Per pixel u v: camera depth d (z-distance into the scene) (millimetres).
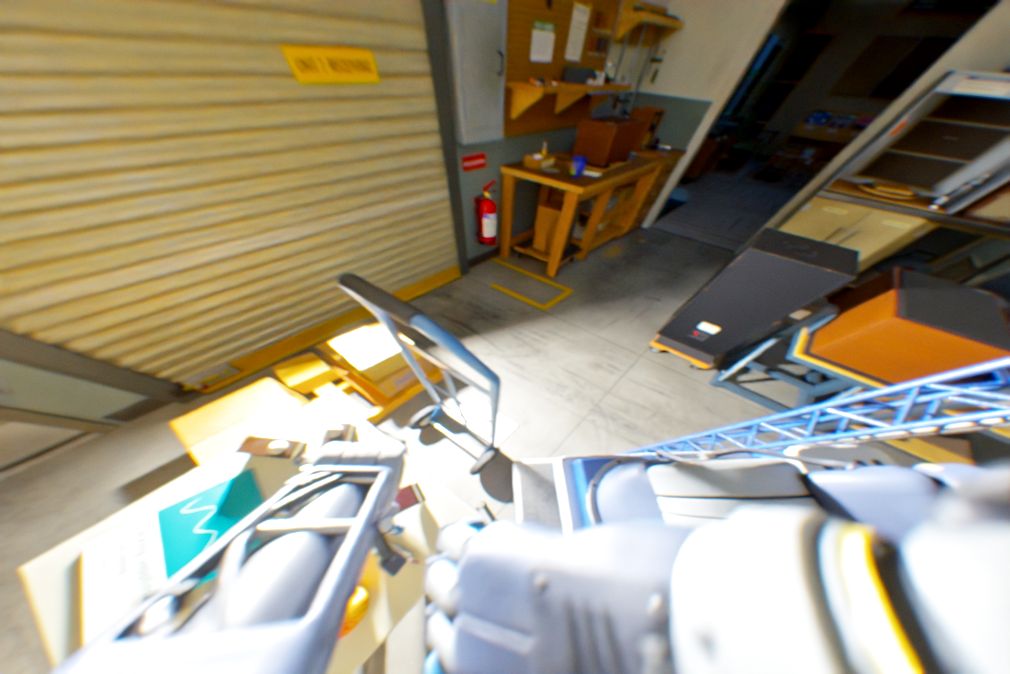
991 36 1437
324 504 158
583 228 2492
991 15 1396
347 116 1088
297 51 888
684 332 1641
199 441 995
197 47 765
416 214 1616
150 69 737
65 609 444
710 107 2176
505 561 83
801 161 5200
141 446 1265
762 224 3438
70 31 640
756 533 51
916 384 288
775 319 1292
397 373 1276
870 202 1709
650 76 2241
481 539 96
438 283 2189
